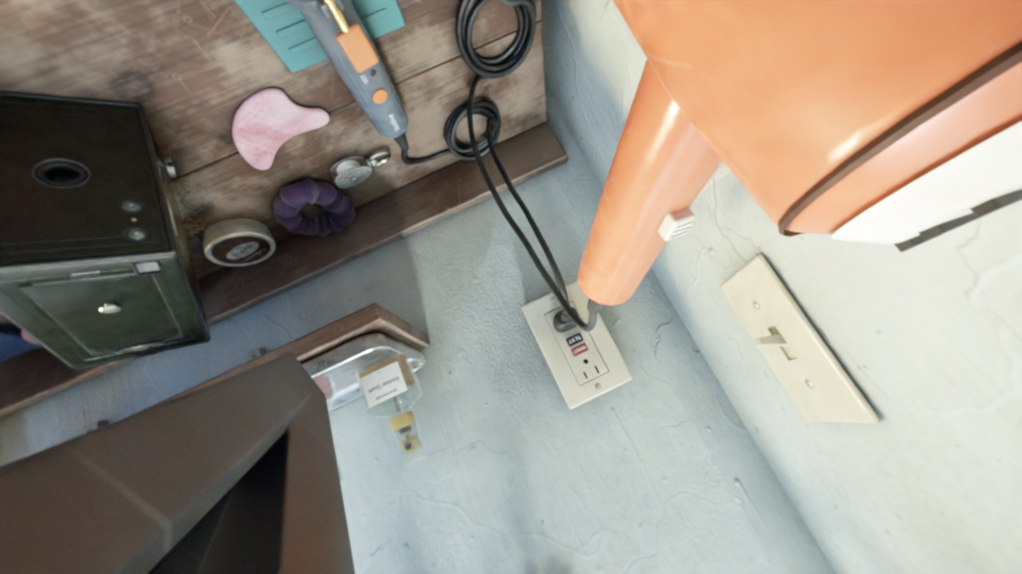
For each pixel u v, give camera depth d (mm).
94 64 278
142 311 307
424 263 498
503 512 414
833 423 281
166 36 280
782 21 73
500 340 464
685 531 396
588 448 425
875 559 310
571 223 497
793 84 75
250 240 451
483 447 433
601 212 192
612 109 386
